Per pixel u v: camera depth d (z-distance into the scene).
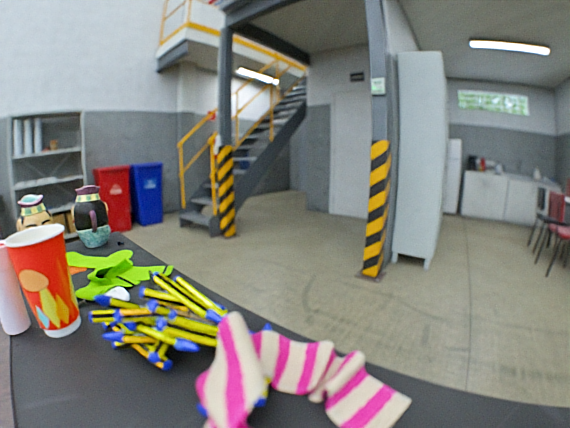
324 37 3.139
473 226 3.418
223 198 2.913
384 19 1.508
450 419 0.143
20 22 1.451
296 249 2.649
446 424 0.140
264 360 0.211
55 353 0.194
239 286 1.871
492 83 3.533
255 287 1.862
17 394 0.116
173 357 0.236
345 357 0.233
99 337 0.244
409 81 1.791
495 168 3.779
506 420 0.118
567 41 1.225
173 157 4.253
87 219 0.511
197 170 4.726
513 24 1.560
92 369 0.191
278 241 2.900
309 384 0.200
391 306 1.553
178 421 0.158
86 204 0.509
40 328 0.225
